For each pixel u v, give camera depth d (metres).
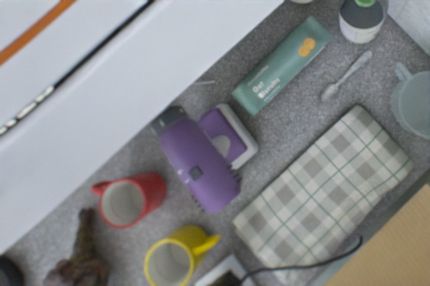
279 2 0.344
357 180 0.788
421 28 0.725
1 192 0.236
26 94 0.176
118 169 0.814
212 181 0.582
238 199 0.802
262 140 0.818
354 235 0.790
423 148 0.811
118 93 0.247
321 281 0.983
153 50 0.237
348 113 0.799
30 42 0.152
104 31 0.184
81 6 0.158
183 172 0.586
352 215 0.760
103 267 0.767
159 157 0.816
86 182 0.811
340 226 0.760
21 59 0.156
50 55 0.167
